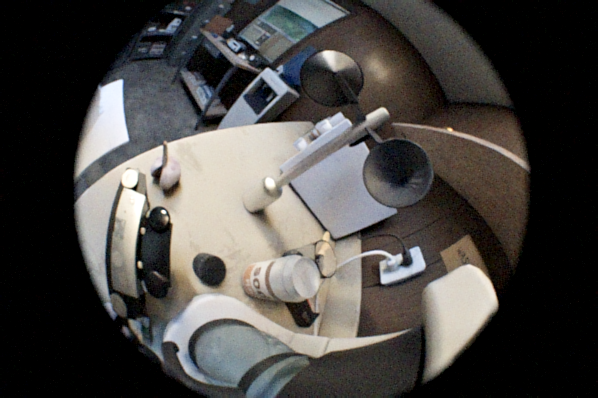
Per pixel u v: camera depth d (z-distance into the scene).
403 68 0.765
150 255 0.072
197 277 0.141
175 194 0.169
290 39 0.953
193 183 0.205
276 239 0.308
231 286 0.175
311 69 0.130
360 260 0.380
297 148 0.426
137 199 0.077
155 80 0.695
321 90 0.144
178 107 1.017
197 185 0.211
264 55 1.100
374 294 0.262
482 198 0.137
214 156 0.268
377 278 0.298
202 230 0.186
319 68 0.122
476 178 0.151
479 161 0.123
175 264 0.124
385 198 0.140
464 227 0.187
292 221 0.384
